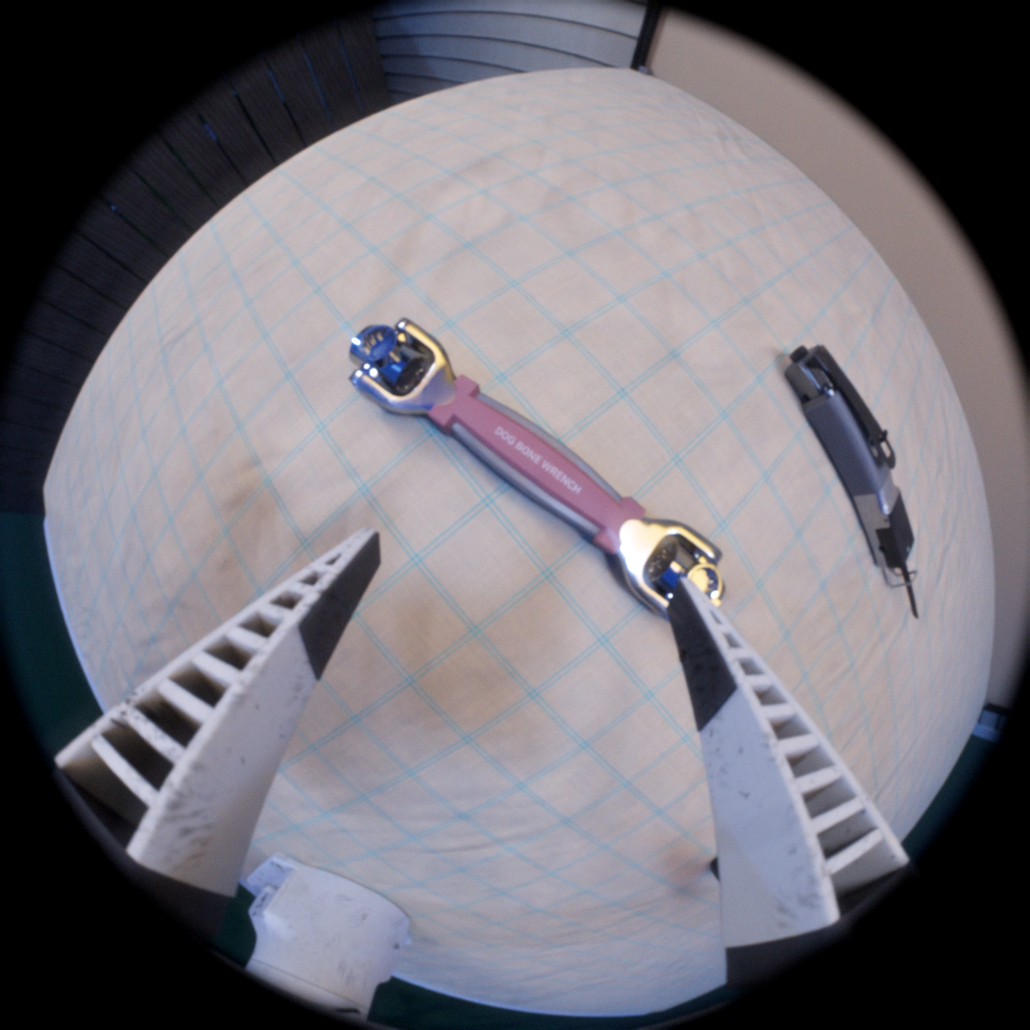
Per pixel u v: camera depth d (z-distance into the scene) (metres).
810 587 0.213
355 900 0.170
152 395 0.207
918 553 0.219
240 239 0.216
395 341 0.170
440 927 0.190
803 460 0.217
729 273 0.223
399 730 0.202
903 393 0.227
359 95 0.608
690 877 0.199
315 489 0.208
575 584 0.209
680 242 0.223
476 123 0.228
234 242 0.215
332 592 0.074
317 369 0.211
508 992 0.178
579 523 0.184
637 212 0.223
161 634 0.198
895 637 0.214
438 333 0.214
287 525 0.206
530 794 0.202
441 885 0.195
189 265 0.214
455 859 0.197
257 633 0.060
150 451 0.205
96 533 0.199
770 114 0.184
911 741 0.209
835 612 0.213
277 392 0.210
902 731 0.210
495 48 0.346
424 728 0.203
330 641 0.074
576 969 0.186
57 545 0.193
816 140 0.165
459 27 0.268
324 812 0.196
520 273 0.217
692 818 0.203
